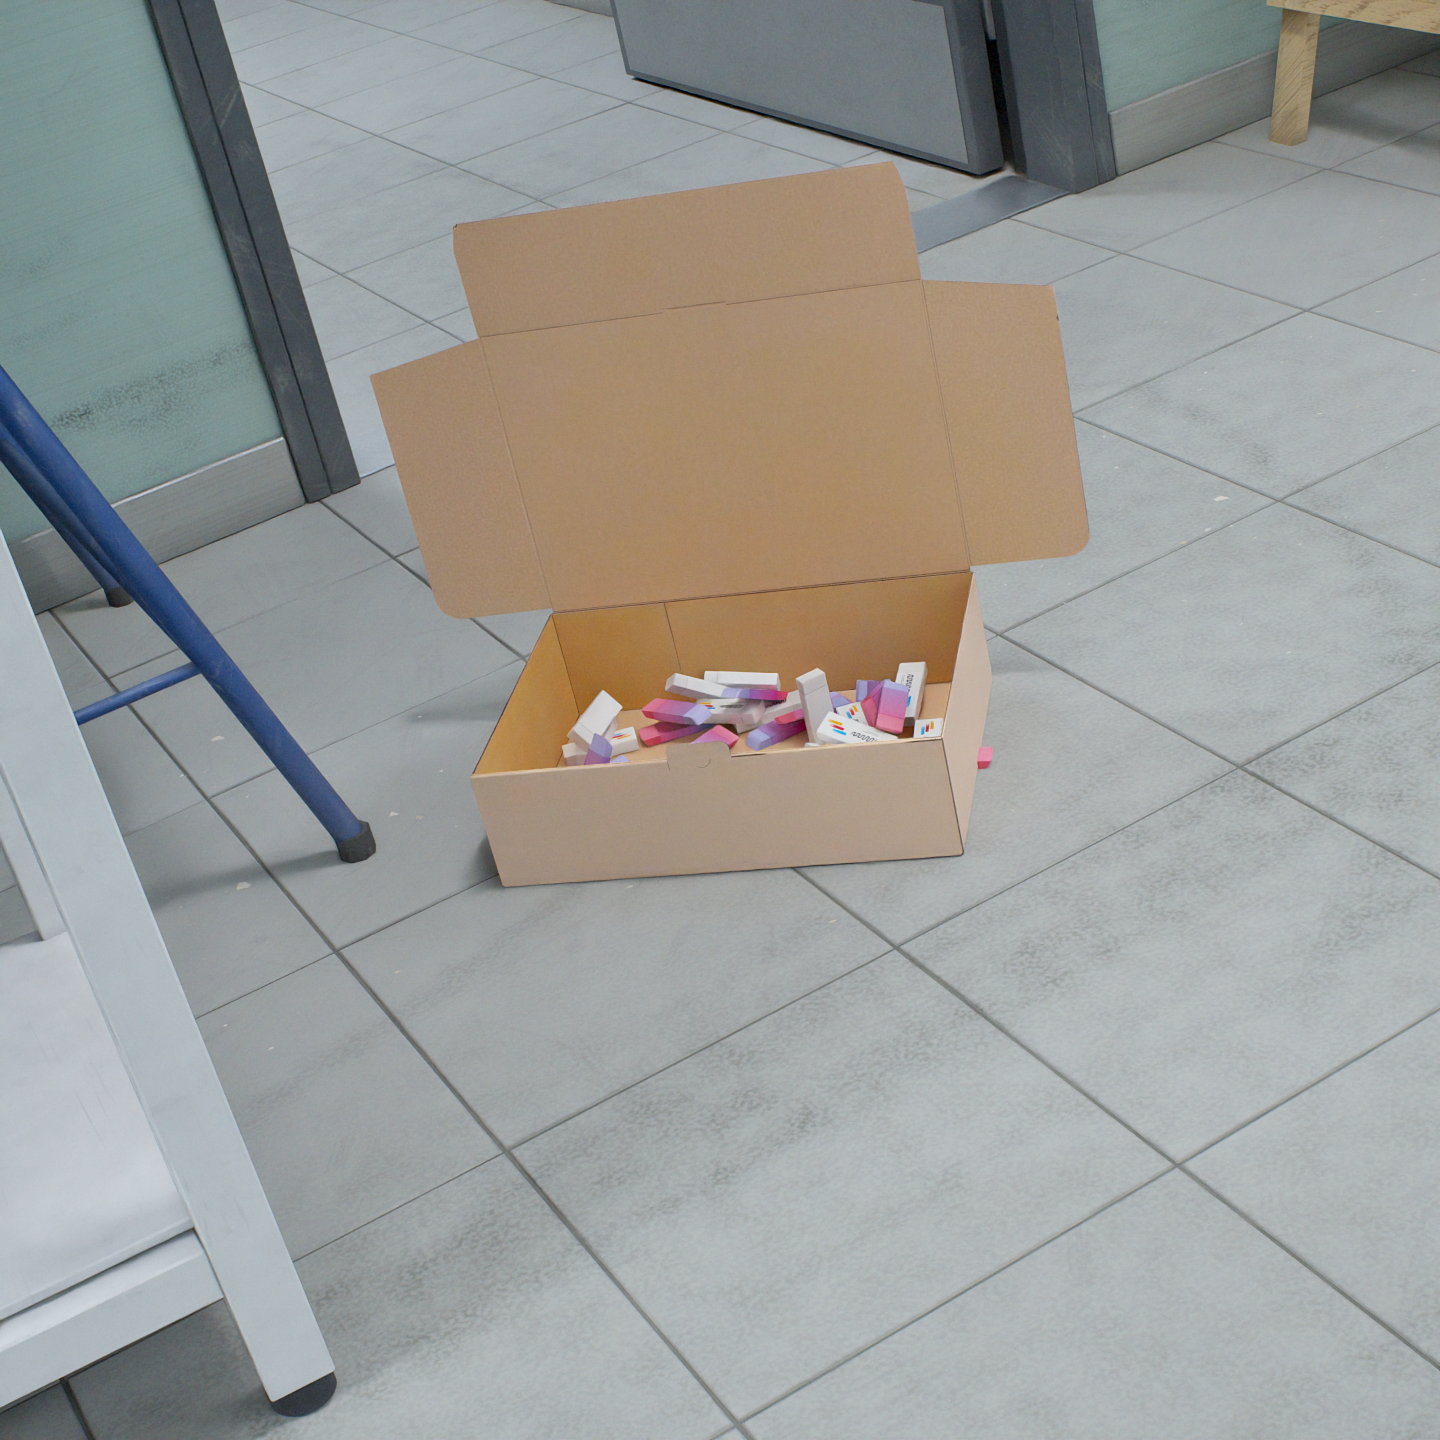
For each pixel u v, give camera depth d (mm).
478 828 1882
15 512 2376
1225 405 2272
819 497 1858
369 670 2157
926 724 1840
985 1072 1502
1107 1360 1275
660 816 1738
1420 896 1564
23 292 2302
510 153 3525
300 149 3796
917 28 2954
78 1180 1345
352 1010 1702
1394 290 2428
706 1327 1358
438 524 1928
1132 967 1562
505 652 2133
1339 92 3003
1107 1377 1264
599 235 1774
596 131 3533
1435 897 1560
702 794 1721
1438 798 1654
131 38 2266
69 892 1170
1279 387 2282
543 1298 1406
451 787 1946
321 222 3416
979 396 1790
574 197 3268
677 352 1815
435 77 4022
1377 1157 1364
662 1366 1338
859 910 1680
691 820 1735
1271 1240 1328
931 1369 1295
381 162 3628
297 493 2510
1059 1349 1288
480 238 1791
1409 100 2923
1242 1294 1295
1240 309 2464
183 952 1813
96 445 2393
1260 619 1913
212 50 2297
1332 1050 1451
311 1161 1562
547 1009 1654
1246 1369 1249
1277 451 2165
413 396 1872
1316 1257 1307
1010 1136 1445
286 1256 1312
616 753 1930
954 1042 1534
